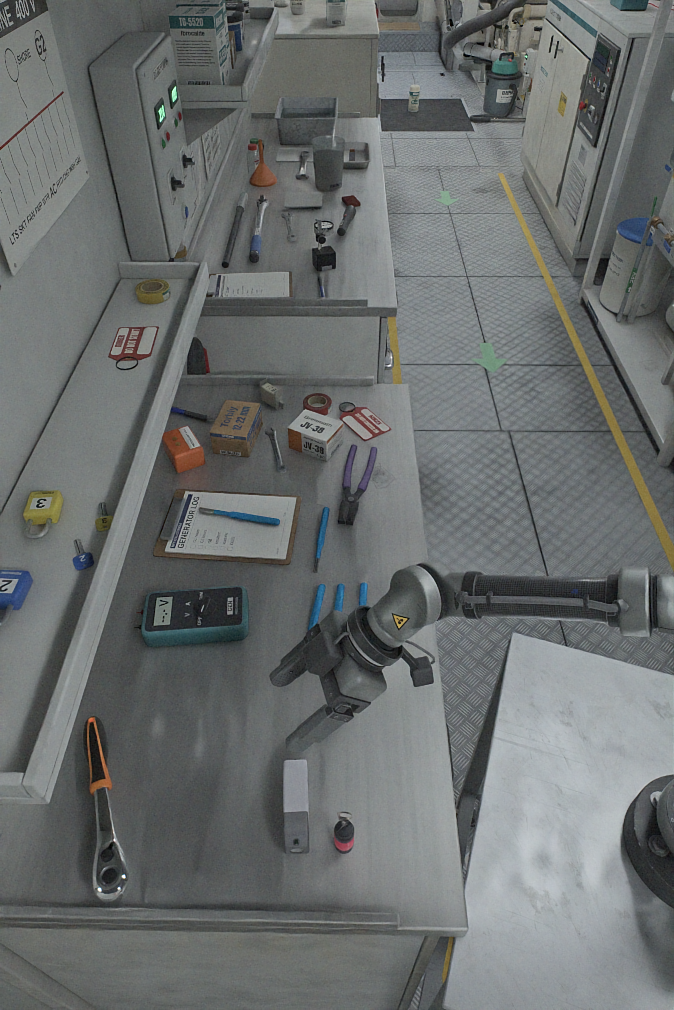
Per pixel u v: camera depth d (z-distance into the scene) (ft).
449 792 2.834
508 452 8.921
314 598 3.559
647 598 1.831
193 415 4.648
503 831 3.035
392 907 2.532
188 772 2.901
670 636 6.864
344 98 10.372
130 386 3.412
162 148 4.121
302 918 2.444
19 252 2.895
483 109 19.882
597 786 3.176
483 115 19.291
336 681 2.283
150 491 4.148
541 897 2.846
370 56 9.976
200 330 6.098
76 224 3.592
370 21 10.386
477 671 6.591
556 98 12.913
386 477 4.226
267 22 6.874
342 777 2.882
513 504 8.229
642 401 9.211
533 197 15.059
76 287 3.600
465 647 6.786
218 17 4.688
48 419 3.271
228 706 3.120
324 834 2.718
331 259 6.320
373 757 2.944
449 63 25.880
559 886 2.875
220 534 3.862
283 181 8.034
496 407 9.622
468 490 8.409
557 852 2.971
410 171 16.384
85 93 3.701
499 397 9.793
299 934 2.608
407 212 14.607
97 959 2.987
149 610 3.363
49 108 3.176
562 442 9.061
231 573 3.683
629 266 10.297
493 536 7.856
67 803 2.811
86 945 2.801
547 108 13.484
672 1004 2.584
